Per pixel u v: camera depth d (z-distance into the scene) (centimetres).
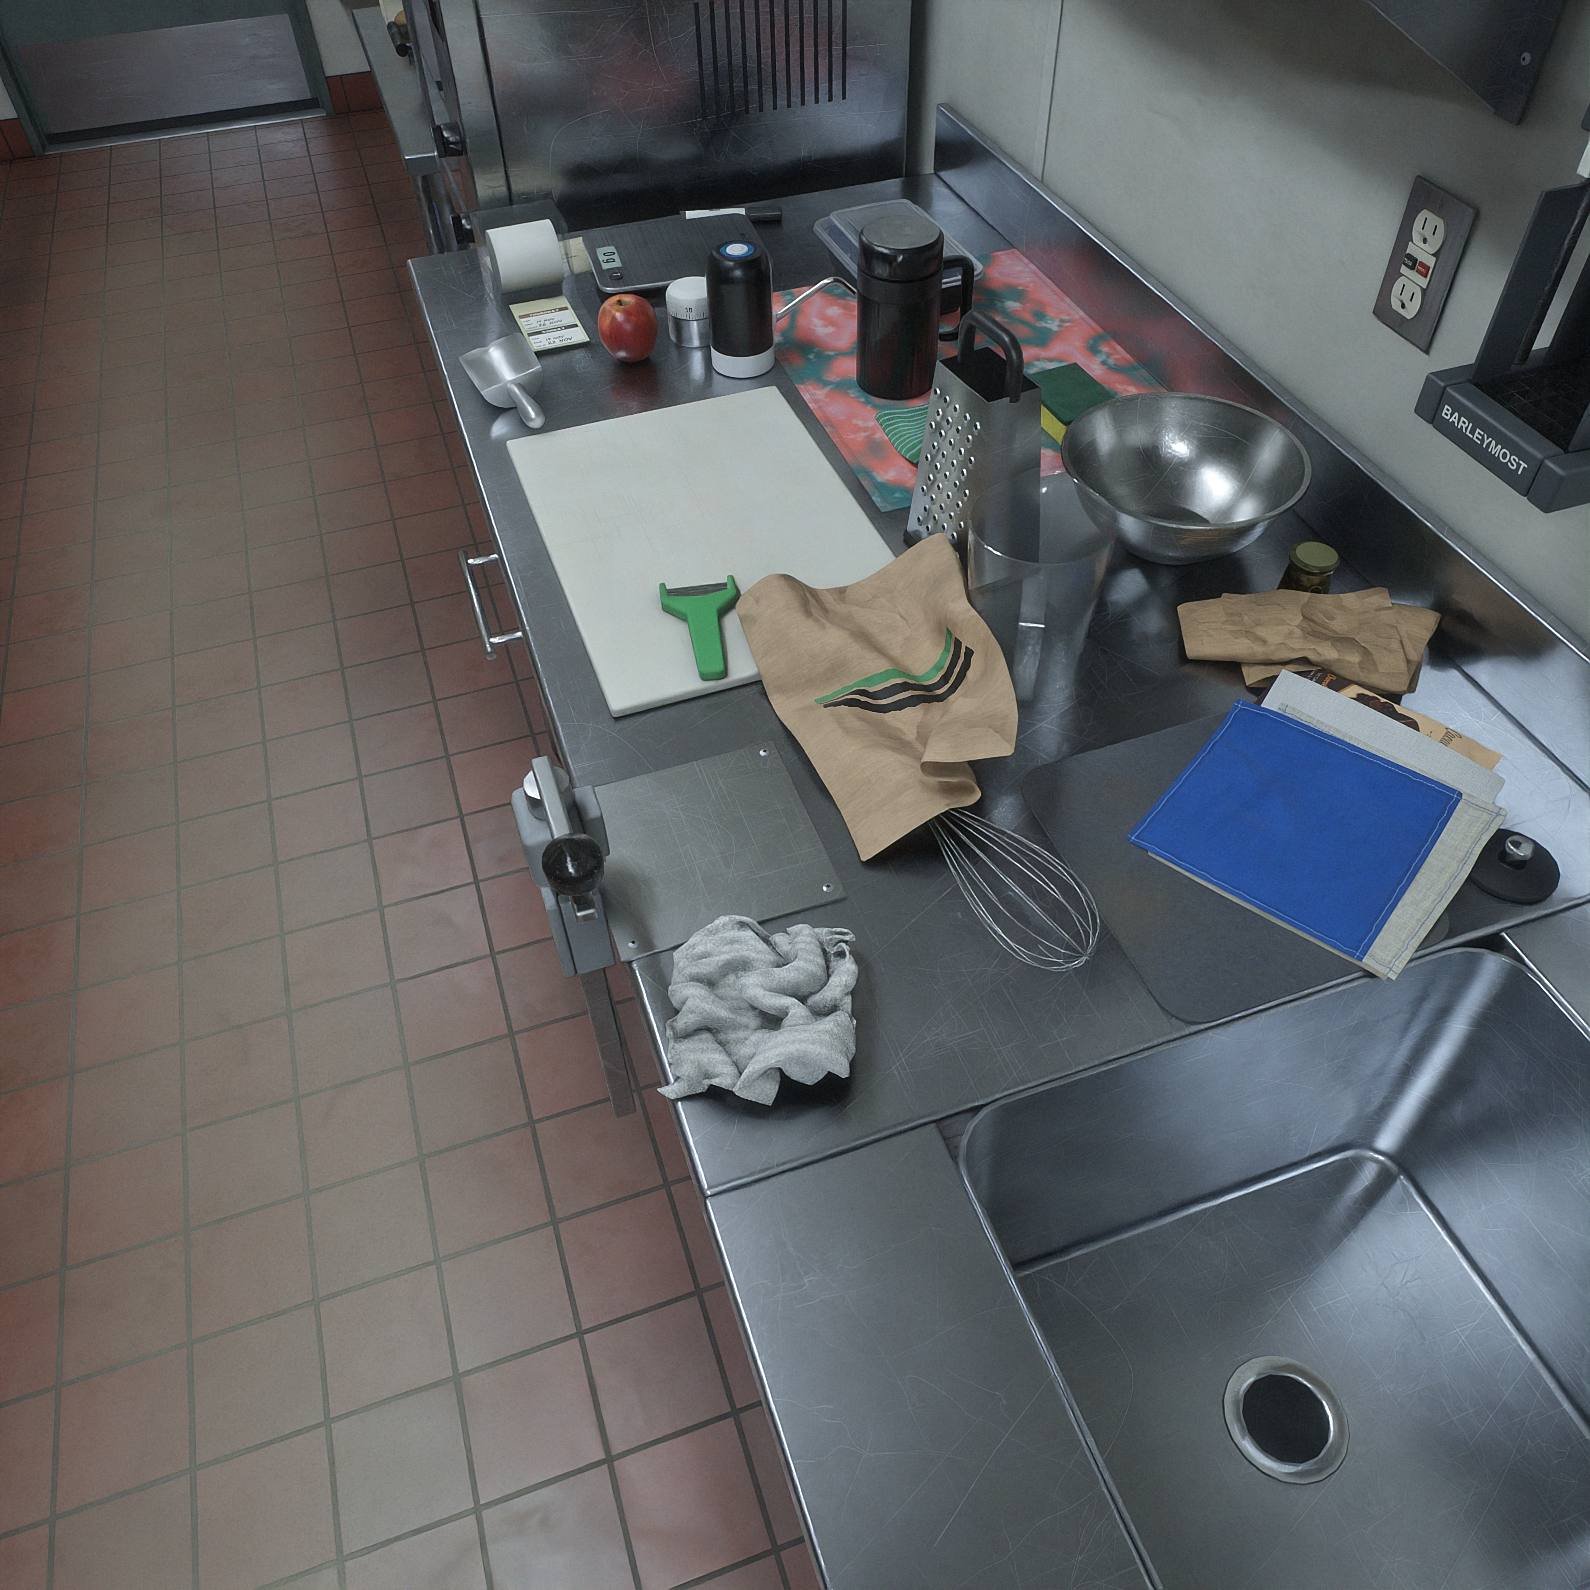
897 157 185.3
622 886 94.3
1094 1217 100.0
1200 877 93.8
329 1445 153.2
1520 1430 93.1
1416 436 109.6
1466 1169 99.3
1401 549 112.2
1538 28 88.4
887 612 113.6
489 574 267.8
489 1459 151.8
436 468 295.1
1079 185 149.8
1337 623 110.6
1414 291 104.5
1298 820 97.2
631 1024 192.4
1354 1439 92.9
